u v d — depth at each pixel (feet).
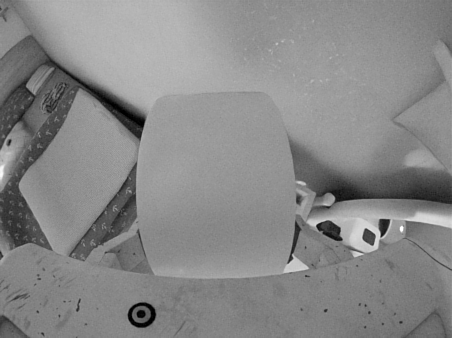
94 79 2.882
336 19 0.435
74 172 2.657
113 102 3.573
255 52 0.775
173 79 1.406
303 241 0.263
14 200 2.168
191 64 1.115
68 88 3.477
